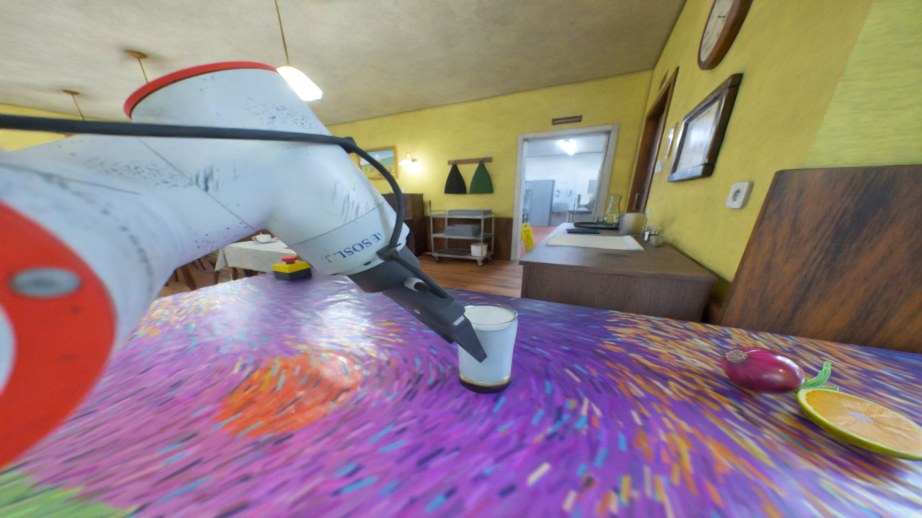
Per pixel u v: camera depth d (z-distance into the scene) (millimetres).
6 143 3356
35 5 1668
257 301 606
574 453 239
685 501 201
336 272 180
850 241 488
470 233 3820
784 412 282
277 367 367
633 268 736
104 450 247
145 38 2017
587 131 2957
